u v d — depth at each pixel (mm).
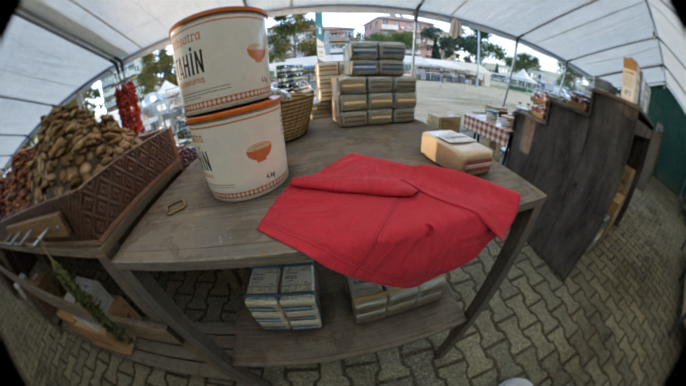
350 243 288
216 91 297
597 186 728
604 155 655
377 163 502
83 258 1201
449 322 606
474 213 316
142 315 919
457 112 5815
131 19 1087
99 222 228
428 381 712
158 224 331
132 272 257
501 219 312
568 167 944
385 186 376
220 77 290
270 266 643
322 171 480
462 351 810
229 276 831
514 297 999
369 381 751
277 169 419
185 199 410
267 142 377
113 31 1075
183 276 1267
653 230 840
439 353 786
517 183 397
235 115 317
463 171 412
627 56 1221
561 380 452
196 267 266
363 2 1987
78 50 882
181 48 251
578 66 2675
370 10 2082
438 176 417
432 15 2179
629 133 454
